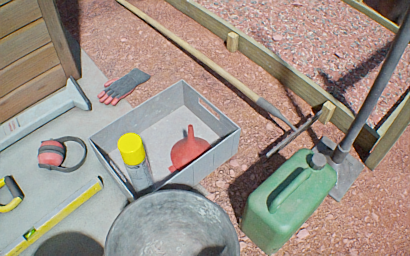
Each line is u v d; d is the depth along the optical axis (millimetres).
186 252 904
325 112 1152
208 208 741
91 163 1100
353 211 974
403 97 1213
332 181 806
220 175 1074
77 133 1182
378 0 1851
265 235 805
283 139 1158
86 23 1647
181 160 1046
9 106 1186
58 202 1005
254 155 1120
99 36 1561
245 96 1288
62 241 922
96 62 1436
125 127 1083
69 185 1046
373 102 766
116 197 1021
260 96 1287
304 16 1560
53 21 1088
